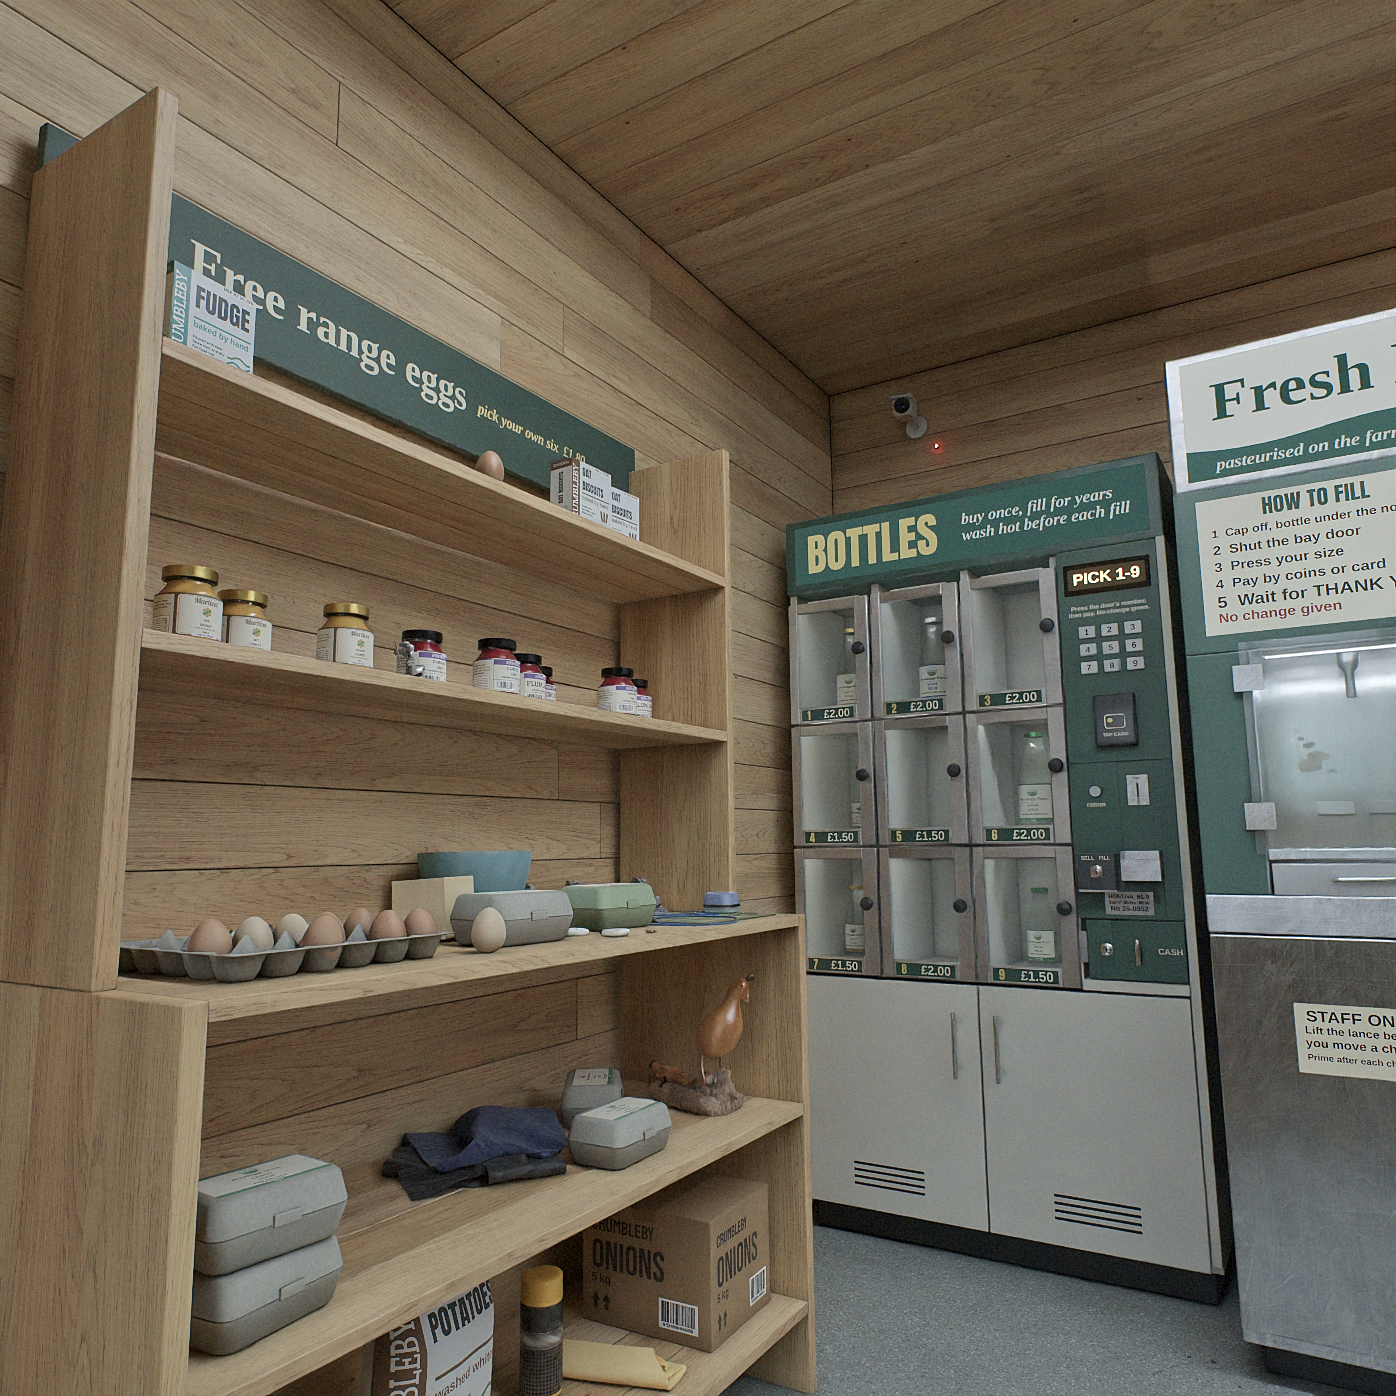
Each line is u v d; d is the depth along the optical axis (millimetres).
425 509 1580
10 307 1216
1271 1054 1824
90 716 1017
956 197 2342
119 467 1043
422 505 1561
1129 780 2261
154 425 1059
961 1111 2374
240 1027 1391
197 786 1366
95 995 955
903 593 2601
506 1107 1680
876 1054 2499
